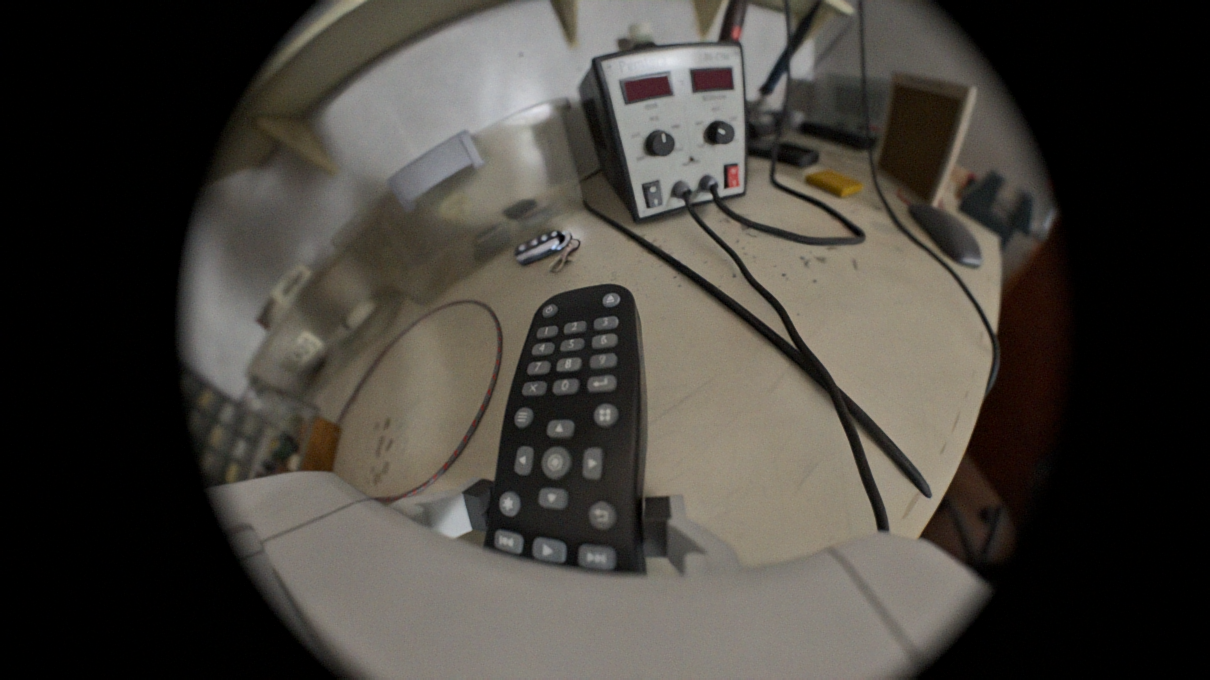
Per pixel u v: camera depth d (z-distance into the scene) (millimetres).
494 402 141
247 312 165
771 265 159
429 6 100
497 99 265
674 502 75
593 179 375
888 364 94
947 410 66
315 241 223
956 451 54
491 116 279
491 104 266
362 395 183
